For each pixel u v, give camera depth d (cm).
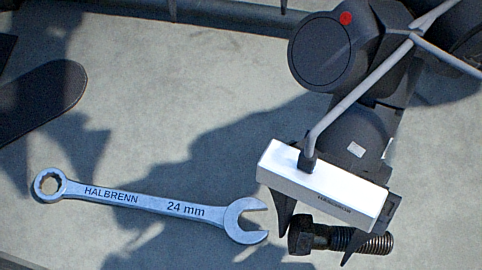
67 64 91.0
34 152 88.8
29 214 87.0
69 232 86.3
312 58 53.5
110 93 90.1
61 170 88.1
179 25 91.9
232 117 88.7
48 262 85.5
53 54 91.8
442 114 87.7
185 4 88.9
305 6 91.8
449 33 54.0
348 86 53.4
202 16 90.0
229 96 89.3
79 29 92.5
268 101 88.9
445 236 84.3
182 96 89.6
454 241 84.2
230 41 91.0
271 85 89.4
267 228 85.4
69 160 88.3
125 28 92.2
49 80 90.6
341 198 54.0
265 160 54.9
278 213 67.7
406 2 57.5
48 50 92.0
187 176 87.2
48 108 89.7
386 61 50.5
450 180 85.8
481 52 56.3
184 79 90.1
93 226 86.3
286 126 88.1
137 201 85.7
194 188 86.8
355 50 51.4
